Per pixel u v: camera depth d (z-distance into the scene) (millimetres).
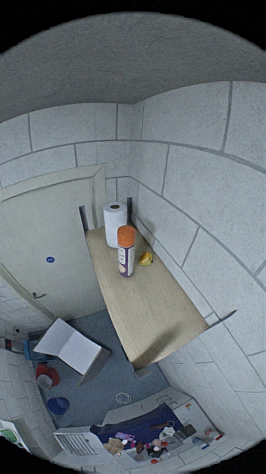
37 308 1202
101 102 413
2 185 448
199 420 384
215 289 388
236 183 243
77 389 1058
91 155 599
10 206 609
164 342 397
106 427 413
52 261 1038
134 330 430
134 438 294
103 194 772
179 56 73
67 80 156
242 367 261
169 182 471
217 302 385
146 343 395
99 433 318
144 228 784
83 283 1410
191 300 524
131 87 263
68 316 1779
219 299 375
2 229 655
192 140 305
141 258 653
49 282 1173
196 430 295
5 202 575
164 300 525
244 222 254
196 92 196
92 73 150
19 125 313
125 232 448
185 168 376
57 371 1202
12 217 656
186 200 421
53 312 1546
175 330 430
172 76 164
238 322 303
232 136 197
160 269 646
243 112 137
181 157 372
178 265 568
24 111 259
